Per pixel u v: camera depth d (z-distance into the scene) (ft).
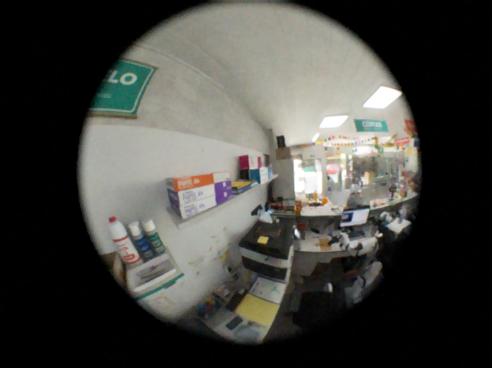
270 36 0.661
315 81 1.913
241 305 0.810
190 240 1.329
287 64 1.495
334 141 10.563
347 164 12.763
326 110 3.637
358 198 2.672
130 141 0.600
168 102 1.100
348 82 1.239
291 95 3.002
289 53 1.094
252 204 3.798
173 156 1.300
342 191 12.033
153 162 0.974
